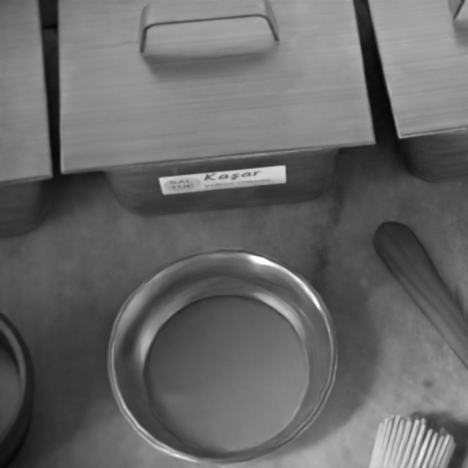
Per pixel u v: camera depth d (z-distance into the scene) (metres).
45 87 0.692
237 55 0.700
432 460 0.661
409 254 0.742
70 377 0.721
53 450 0.701
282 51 0.702
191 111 0.683
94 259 0.755
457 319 0.717
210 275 0.714
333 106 0.685
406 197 0.776
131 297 0.684
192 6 0.681
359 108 0.685
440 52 0.702
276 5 0.716
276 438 0.681
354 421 0.710
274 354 0.706
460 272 0.752
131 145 0.673
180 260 0.694
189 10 0.680
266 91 0.690
